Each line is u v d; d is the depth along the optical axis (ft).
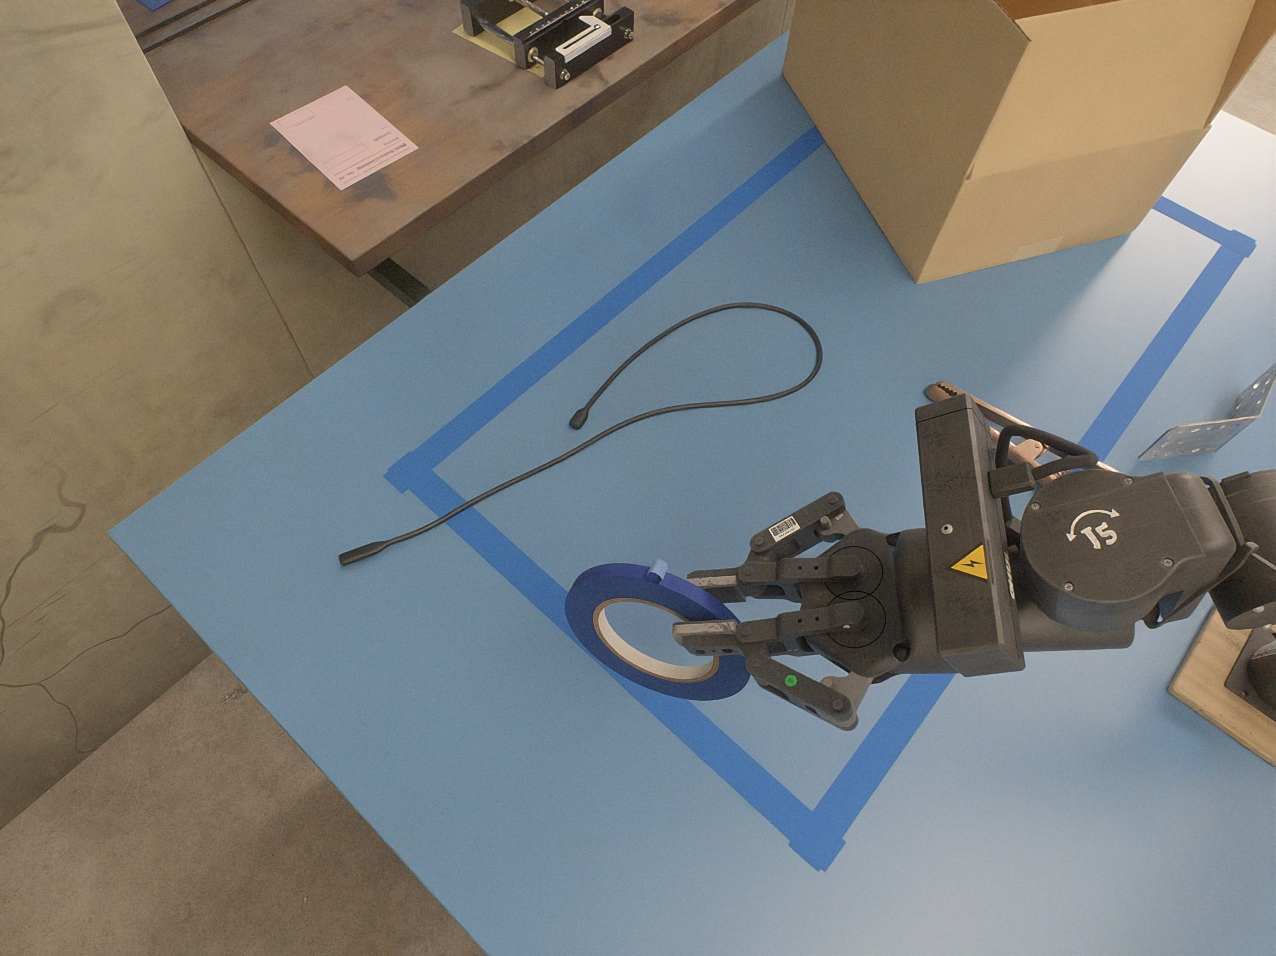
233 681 5.335
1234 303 3.150
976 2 2.464
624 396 2.862
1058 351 3.013
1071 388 2.933
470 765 2.253
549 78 3.316
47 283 3.122
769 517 2.648
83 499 3.863
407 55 3.421
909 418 2.850
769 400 2.871
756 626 1.468
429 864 2.131
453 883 2.111
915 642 1.321
